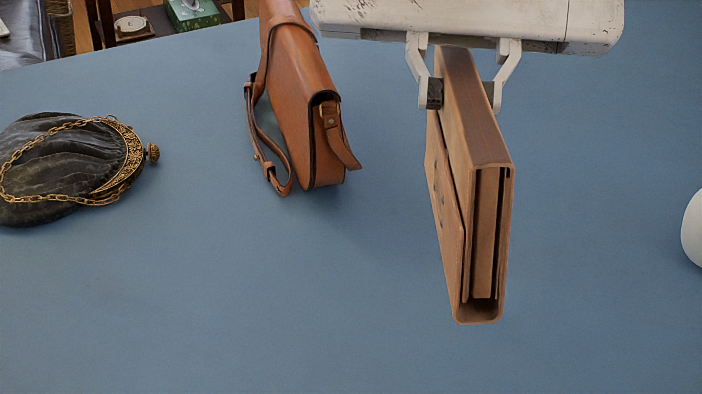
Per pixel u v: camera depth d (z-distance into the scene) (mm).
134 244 889
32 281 849
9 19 2027
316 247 886
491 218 499
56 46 2166
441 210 580
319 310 821
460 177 520
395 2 593
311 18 606
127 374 764
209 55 1168
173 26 2717
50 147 961
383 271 860
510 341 793
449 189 538
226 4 3172
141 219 918
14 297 833
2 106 1078
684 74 1135
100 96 1094
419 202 940
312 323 809
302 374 764
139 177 972
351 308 823
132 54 1171
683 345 788
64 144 962
